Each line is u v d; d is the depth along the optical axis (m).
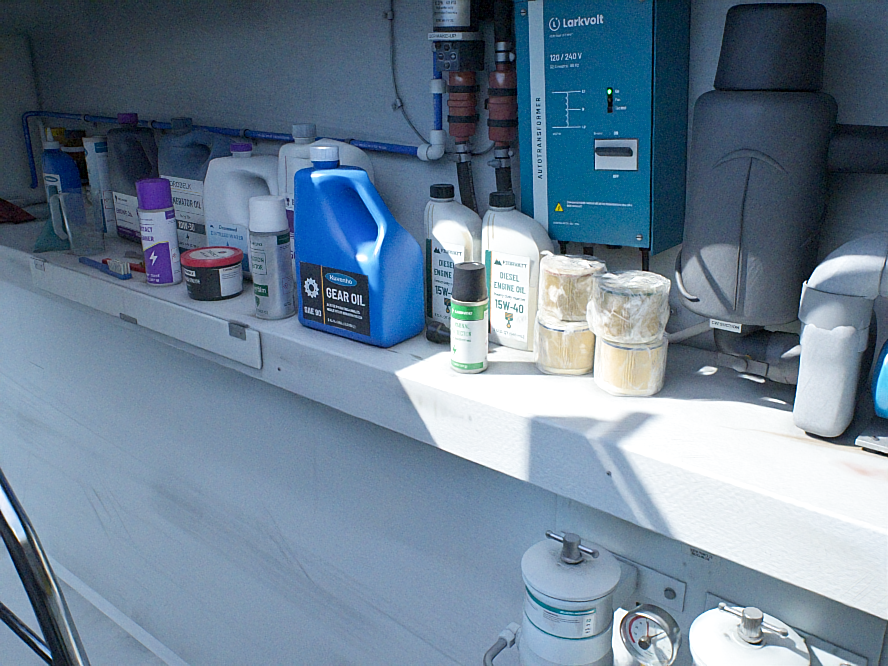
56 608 0.786
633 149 1.091
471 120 1.335
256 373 1.363
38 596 0.781
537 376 1.125
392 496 1.362
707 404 1.034
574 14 1.096
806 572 0.826
